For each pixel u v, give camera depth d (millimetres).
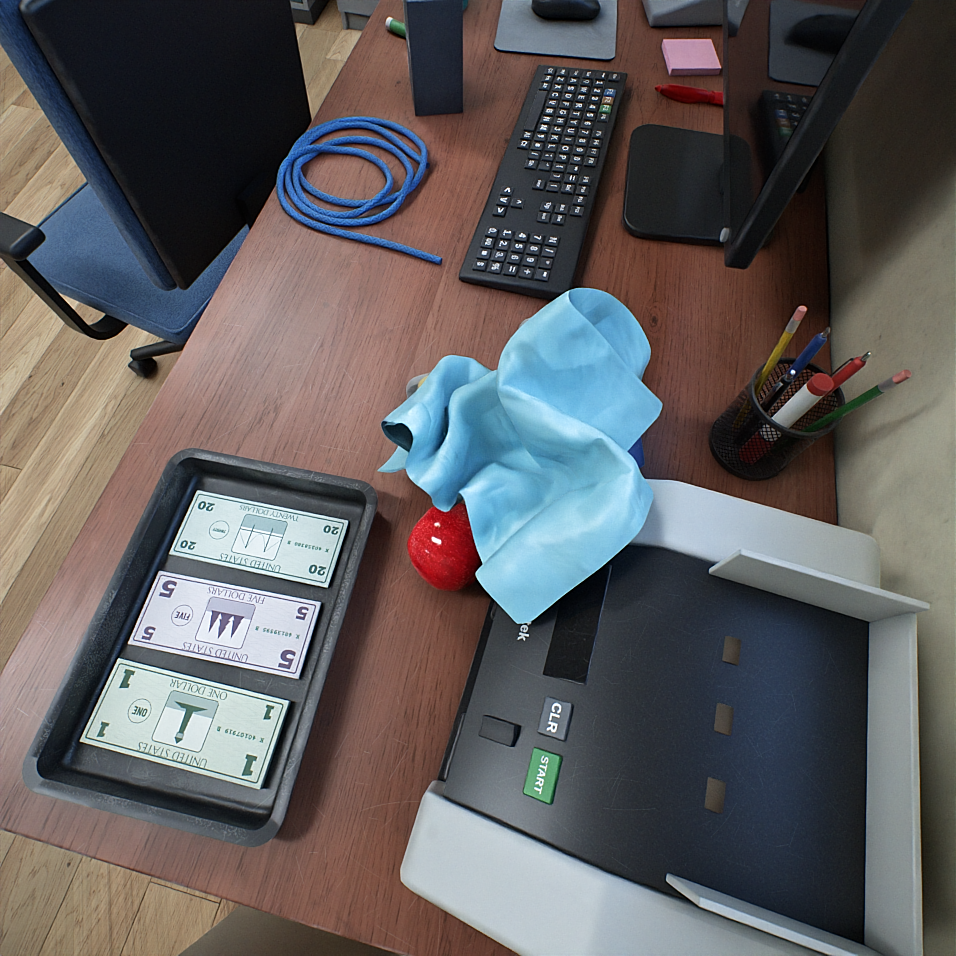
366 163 758
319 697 447
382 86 829
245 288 664
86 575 517
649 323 646
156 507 514
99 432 1419
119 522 539
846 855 292
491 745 349
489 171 753
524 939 290
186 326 1000
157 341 1541
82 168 689
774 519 370
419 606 508
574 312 339
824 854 292
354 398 600
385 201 718
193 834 433
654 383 611
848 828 297
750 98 539
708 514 371
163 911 1008
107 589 482
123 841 430
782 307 658
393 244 683
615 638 346
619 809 300
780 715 320
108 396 1464
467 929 409
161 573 511
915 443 465
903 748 287
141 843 430
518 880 305
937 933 347
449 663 487
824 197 737
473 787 341
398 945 405
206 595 503
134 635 487
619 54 867
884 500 488
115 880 1027
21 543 1295
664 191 722
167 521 529
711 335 639
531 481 421
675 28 898
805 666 331
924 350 480
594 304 379
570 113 779
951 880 346
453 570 454
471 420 434
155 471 562
